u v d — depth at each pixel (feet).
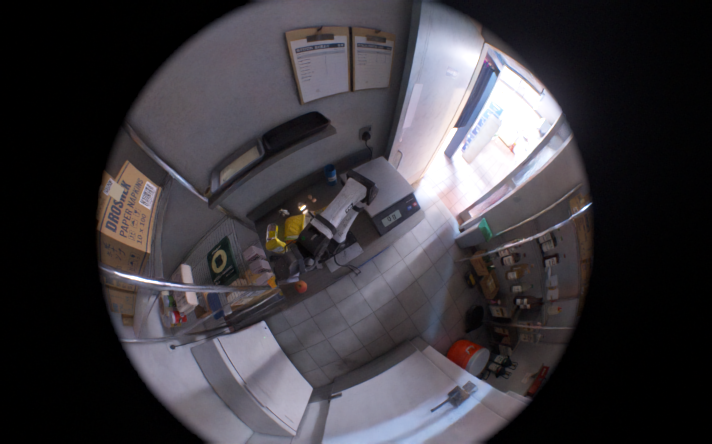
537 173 1.051
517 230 2.396
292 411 1.774
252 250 2.648
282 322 4.451
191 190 1.130
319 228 1.260
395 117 1.894
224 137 1.066
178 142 0.606
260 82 0.771
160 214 0.896
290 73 0.849
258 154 1.343
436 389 1.345
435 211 5.588
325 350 4.120
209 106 0.613
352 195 1.304
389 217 2.363
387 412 1.346
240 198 2.030
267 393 1.845
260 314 4.522
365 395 2.229
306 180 2.596
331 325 4.427
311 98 1.262
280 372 2.962
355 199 1.339
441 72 1.014
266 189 2.279
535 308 1.446
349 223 1.759
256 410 1.173
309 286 2.235
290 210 2.656
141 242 0.296
